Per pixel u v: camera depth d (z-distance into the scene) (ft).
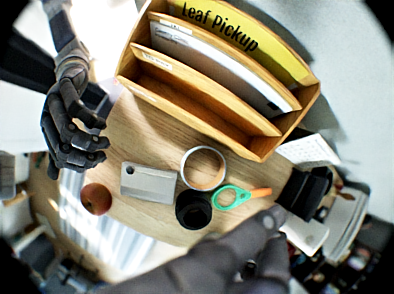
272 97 0.496
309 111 0.794
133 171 0.682
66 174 2.765
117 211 0.715
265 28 0.321
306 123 0.957
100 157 0.362
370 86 0.191
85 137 0.282
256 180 0.864
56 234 2.497
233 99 0.481
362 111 0.335
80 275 2.546
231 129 0.792
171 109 0.556
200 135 0.790
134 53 0.468
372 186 0.564
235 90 0.596
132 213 0.734
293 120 0.478
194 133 0.784
